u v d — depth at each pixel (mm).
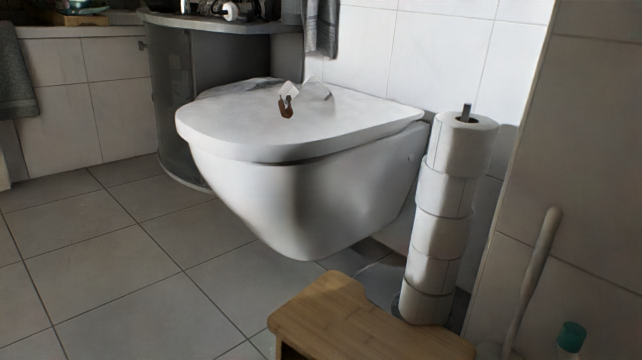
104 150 1632
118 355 828
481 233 995
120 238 1195
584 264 627
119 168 1624
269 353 856
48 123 1463
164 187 1501
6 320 892
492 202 953
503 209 700
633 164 549
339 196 856
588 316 643
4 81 1318
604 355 640
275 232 862
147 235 1217
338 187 836
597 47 545
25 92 1364
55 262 1079
